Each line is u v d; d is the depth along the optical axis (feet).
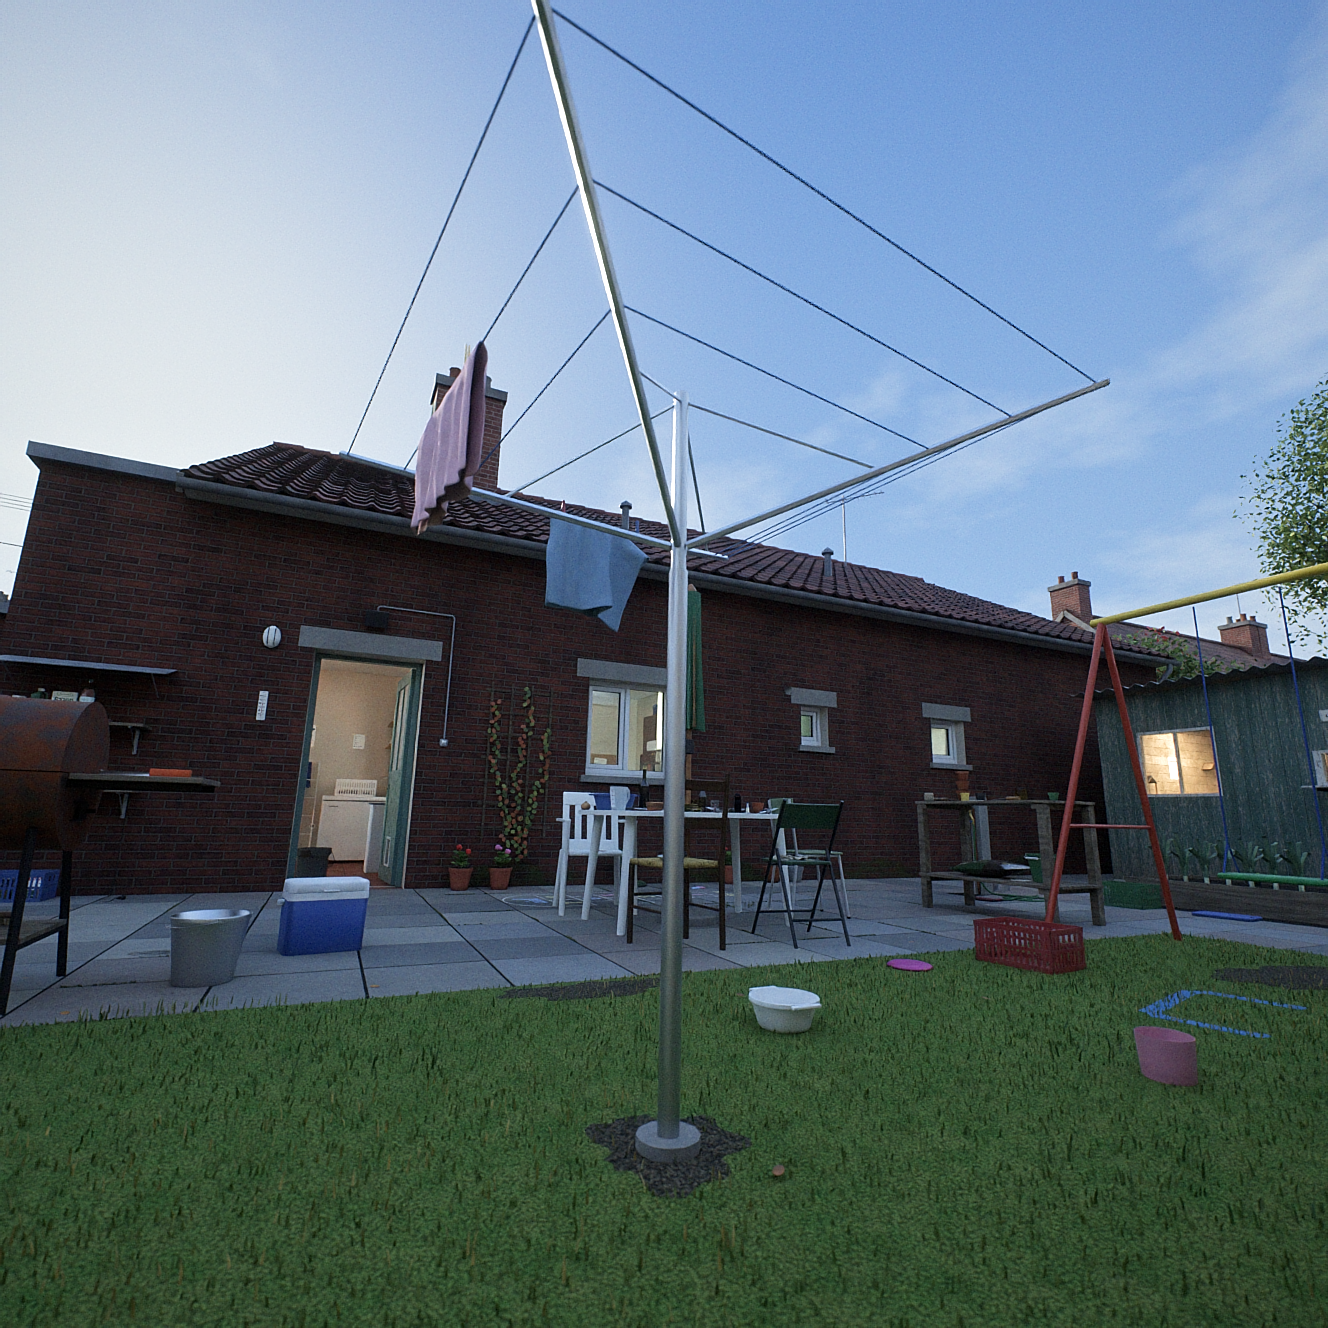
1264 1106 5.840
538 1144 4.884
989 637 32.889
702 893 20.927
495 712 22.314
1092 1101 5.849
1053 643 33.263
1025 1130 5.281
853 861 27.357
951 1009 8.636
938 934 14.349
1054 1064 6.745
